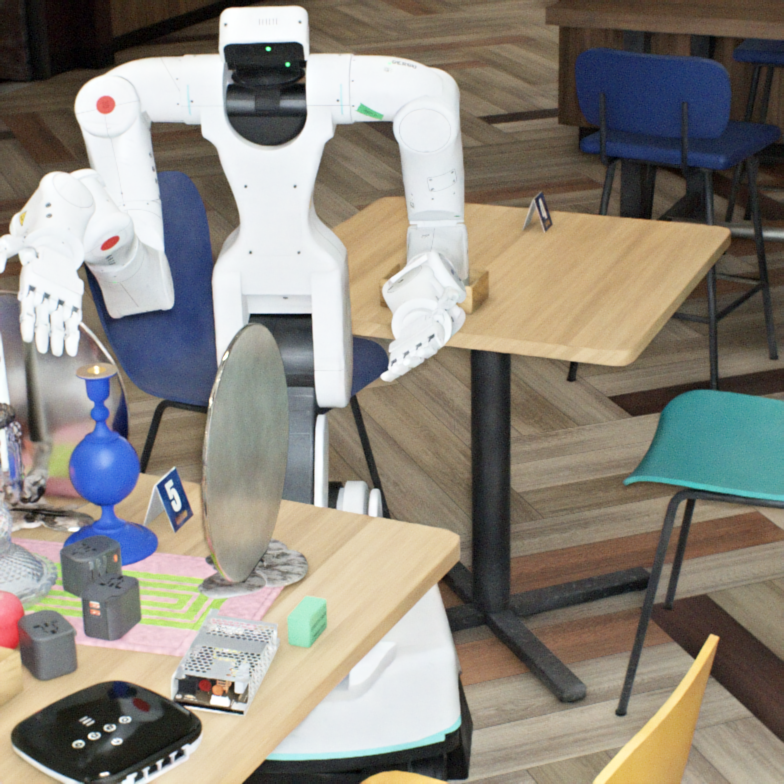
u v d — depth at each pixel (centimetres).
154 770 194.4
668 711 191.6
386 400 493.6
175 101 277.1
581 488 439.7
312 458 295.0
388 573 236.4
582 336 315.7
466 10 1019.6
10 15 861.8
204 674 206.2
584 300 332.9
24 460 250.9
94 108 276.2
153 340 389.6
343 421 480.8
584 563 403.9
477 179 695.8
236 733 202.1
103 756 193.2
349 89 274.8
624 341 313.0
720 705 348.7
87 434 238.4
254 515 234.7
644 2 511.7
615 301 332.1
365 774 306.2
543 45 926.2
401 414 484.4
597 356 310.6
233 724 203.8
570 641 372.4
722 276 512.8
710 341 480.0
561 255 357.7
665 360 516.8
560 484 442.1
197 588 232.7
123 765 191.7
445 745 298.5
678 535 415.6
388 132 766.0
